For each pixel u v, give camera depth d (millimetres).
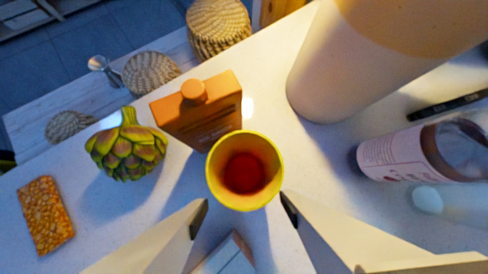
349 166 280
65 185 257
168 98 138
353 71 168
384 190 270
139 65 377
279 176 154
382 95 194
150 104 136
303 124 300
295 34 362
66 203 250
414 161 170
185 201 256
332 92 208
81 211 247
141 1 1573
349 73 172
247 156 276
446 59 137
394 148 191
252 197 185
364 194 267
